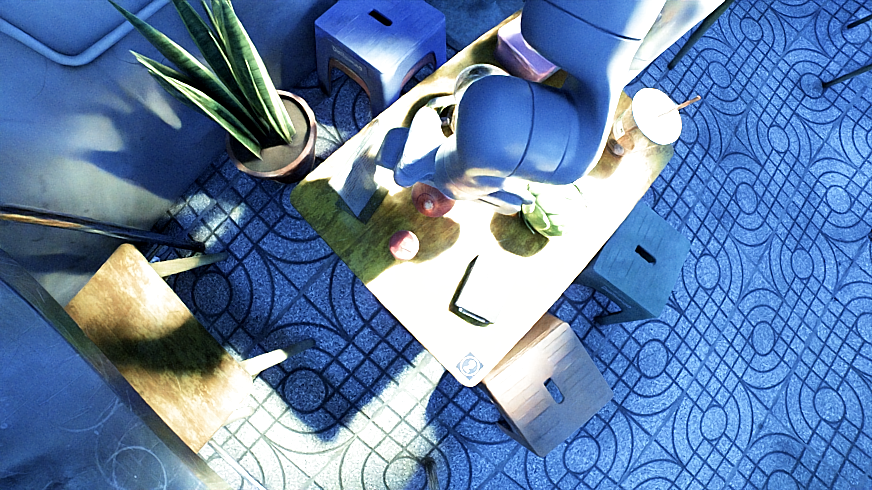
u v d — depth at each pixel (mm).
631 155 646
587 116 214
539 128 218
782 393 1152
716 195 1232
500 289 566
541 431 772
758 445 1113
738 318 1173
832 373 1188
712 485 1073
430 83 622
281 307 1017
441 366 1042
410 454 996
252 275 1020
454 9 1172
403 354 1036
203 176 1043
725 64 1341
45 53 469
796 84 1379
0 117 497
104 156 681
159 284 590
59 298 842
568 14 161
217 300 998
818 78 1398
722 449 1096
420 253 579
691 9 359
